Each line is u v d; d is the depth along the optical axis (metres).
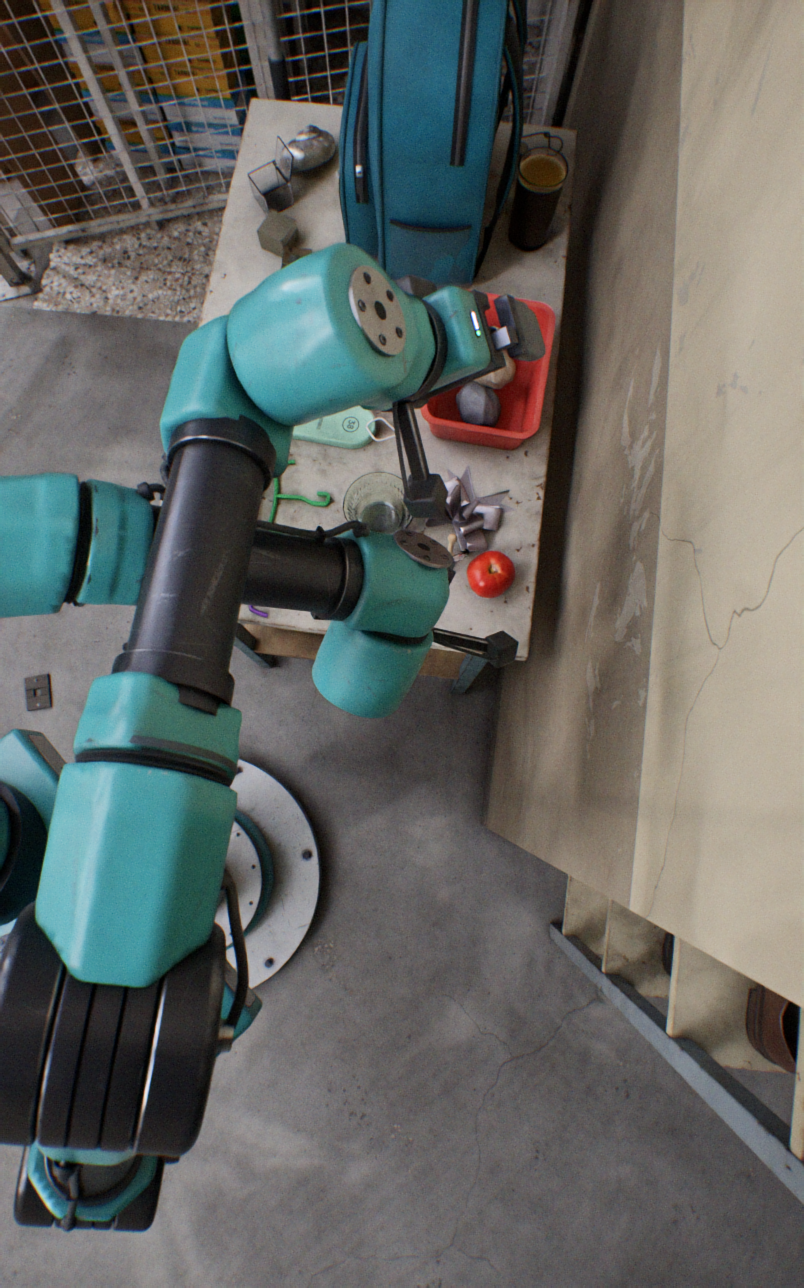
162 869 0.336
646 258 0.822
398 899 1.701
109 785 0.333
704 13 0.688
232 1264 1.562
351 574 0.545
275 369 0.410
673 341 0.682
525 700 1.309
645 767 0.611
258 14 1.512
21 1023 0.313
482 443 1.075
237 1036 0.891
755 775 0.415
